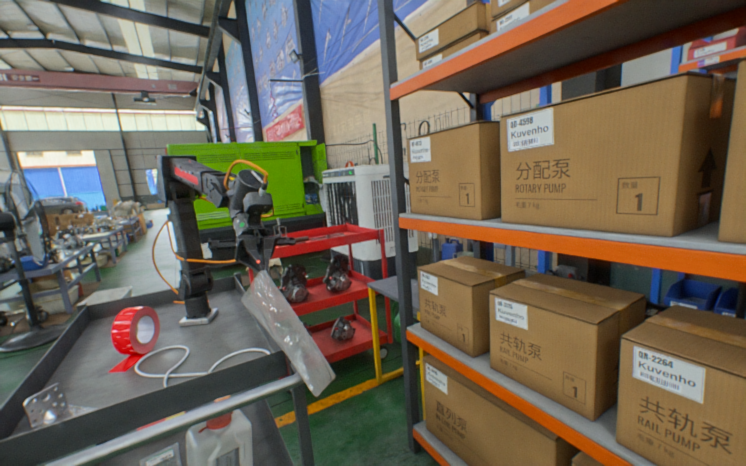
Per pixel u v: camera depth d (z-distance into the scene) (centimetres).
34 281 450.8
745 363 54.0
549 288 91.8
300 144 512.5
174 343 83.7
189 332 89.5
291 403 180.1
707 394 55.6
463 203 95.3
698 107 54.6
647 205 58.0
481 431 108.7
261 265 62.7
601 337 72.3
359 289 215.0
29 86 1788.4
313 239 213.0
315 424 163.0
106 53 1947.9
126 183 2552.9
